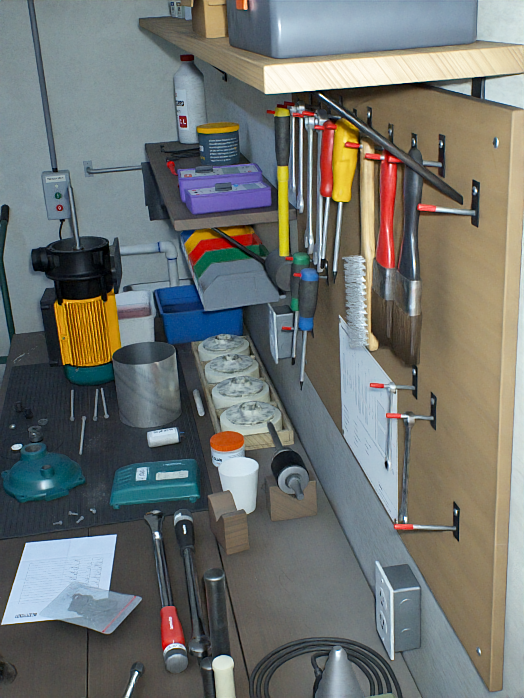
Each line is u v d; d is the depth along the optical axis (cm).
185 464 188.6
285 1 74.6
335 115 129.7
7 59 326.7
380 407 127.2
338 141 115.4
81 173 344.8
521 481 87.0
